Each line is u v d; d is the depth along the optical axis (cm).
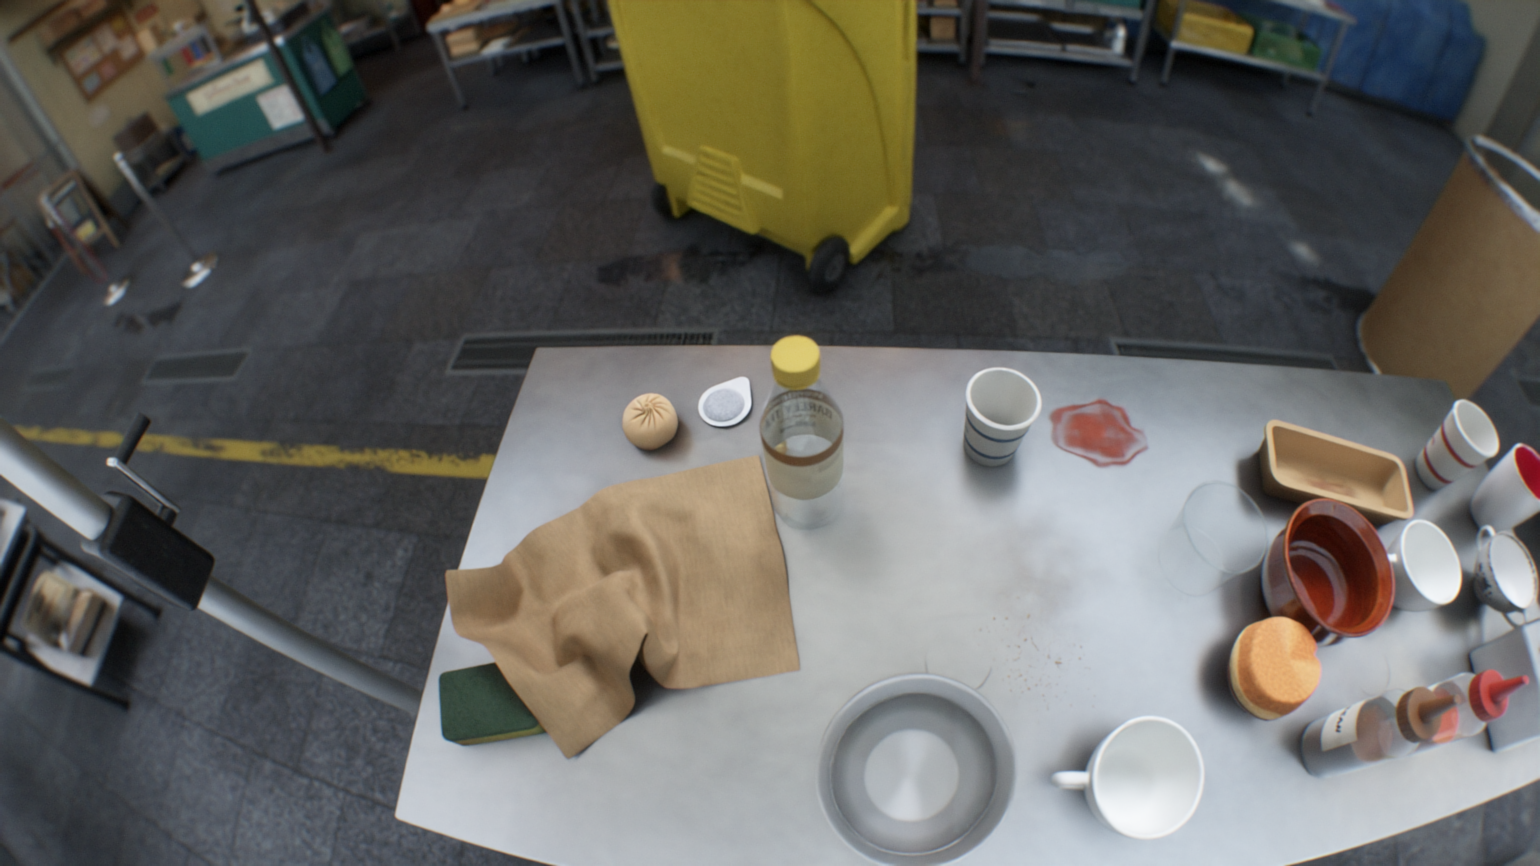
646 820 45.9
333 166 345.4
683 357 73.9
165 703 146.9
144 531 45.9
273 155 389.1
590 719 50.0
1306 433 54.4
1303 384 62.6
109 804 123.8
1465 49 235.0
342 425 207.9
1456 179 121.4
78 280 360.5
